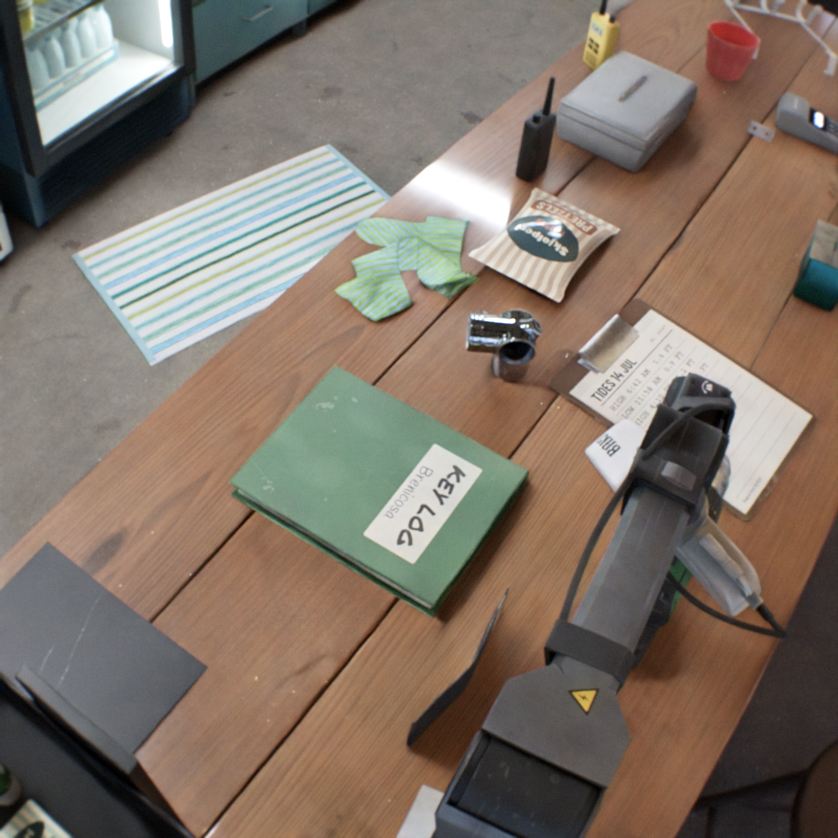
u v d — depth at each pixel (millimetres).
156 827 572
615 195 1509
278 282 2602
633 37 1837
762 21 1965
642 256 1426
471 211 1457
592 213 1476
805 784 1207
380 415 1175
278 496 1097
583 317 1339
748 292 1400
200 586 1055
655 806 935
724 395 712
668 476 625
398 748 961
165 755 935
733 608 776
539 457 1192
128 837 565
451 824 517
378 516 1091
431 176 1501
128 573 1057
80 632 1005
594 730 524
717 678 1027
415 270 1371
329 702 987
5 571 1043
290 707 979
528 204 1433
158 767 927
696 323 1351
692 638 1056
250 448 1170
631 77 1588
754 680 1027
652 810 932
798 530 1151
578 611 575
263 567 1075
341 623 1042
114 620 1017
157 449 1160
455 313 1326
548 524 1135
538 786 507
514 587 1083
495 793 507
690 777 956
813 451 1228
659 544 605
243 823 900
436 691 1002
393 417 1175
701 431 651
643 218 1480
